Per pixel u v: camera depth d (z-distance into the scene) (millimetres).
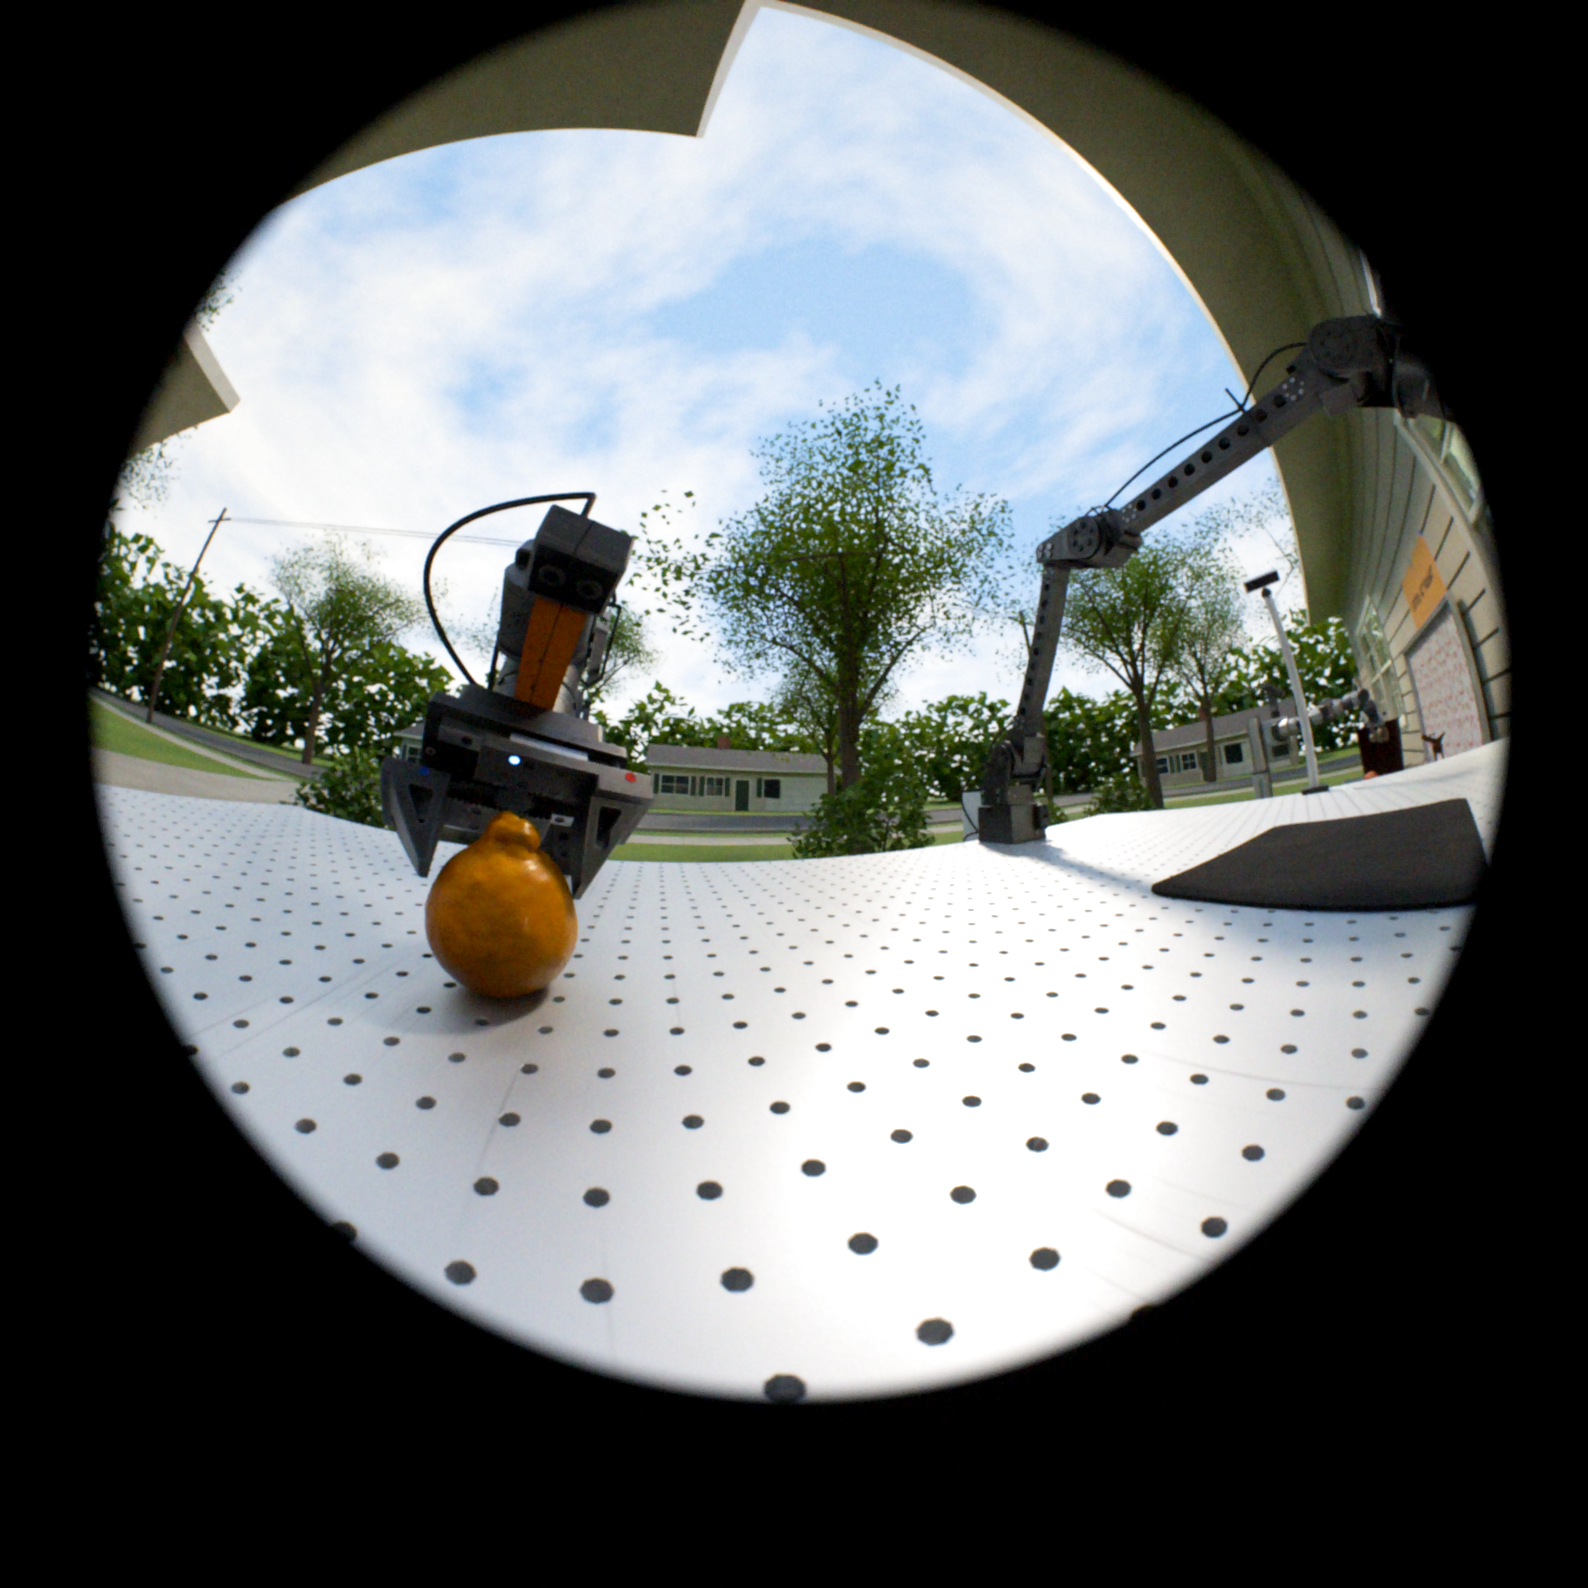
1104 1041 75
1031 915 219
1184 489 276
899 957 180
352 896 127
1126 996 95
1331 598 1982
